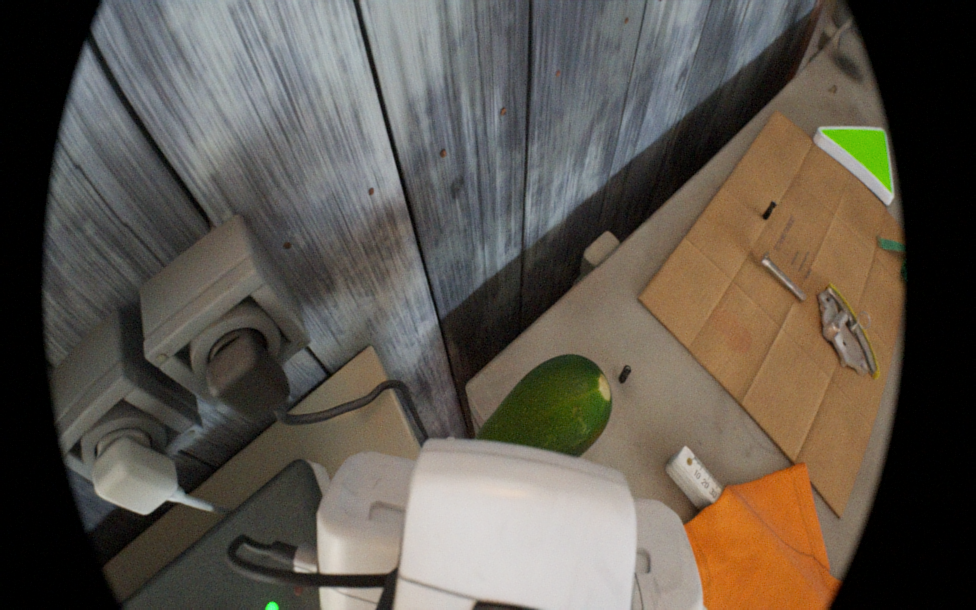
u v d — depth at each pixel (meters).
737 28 0.569
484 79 0.324
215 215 0.242
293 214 0.281
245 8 0.189
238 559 0.132
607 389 0.219
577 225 0.602
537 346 0.454
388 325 0.437
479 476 0.101
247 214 0.257
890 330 0.407
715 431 0.394
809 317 0.431
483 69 0.317
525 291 0.621
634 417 0.410
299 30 0.213
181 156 0.208
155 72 0.177
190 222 0.234
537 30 0.326
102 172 0.183
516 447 0.111
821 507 0.346
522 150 0.411
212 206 0.238
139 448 0.224
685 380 0.421
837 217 0.488
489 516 0.097
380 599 0.118
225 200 0.241
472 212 0.418
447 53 0.287
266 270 0.255
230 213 0.248
